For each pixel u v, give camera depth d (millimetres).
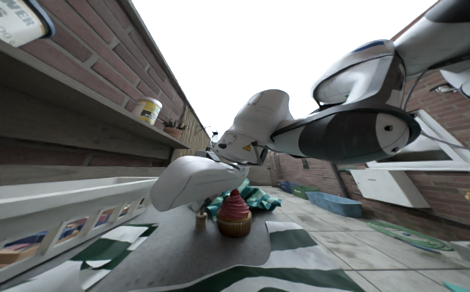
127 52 353
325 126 99
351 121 88
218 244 128
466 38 157
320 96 230
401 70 126
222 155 158
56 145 210
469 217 898
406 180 1186
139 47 400
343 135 91
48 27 144
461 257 793
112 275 90
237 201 170
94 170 234
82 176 214
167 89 586
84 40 249
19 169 149
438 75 1040
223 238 139
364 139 85
